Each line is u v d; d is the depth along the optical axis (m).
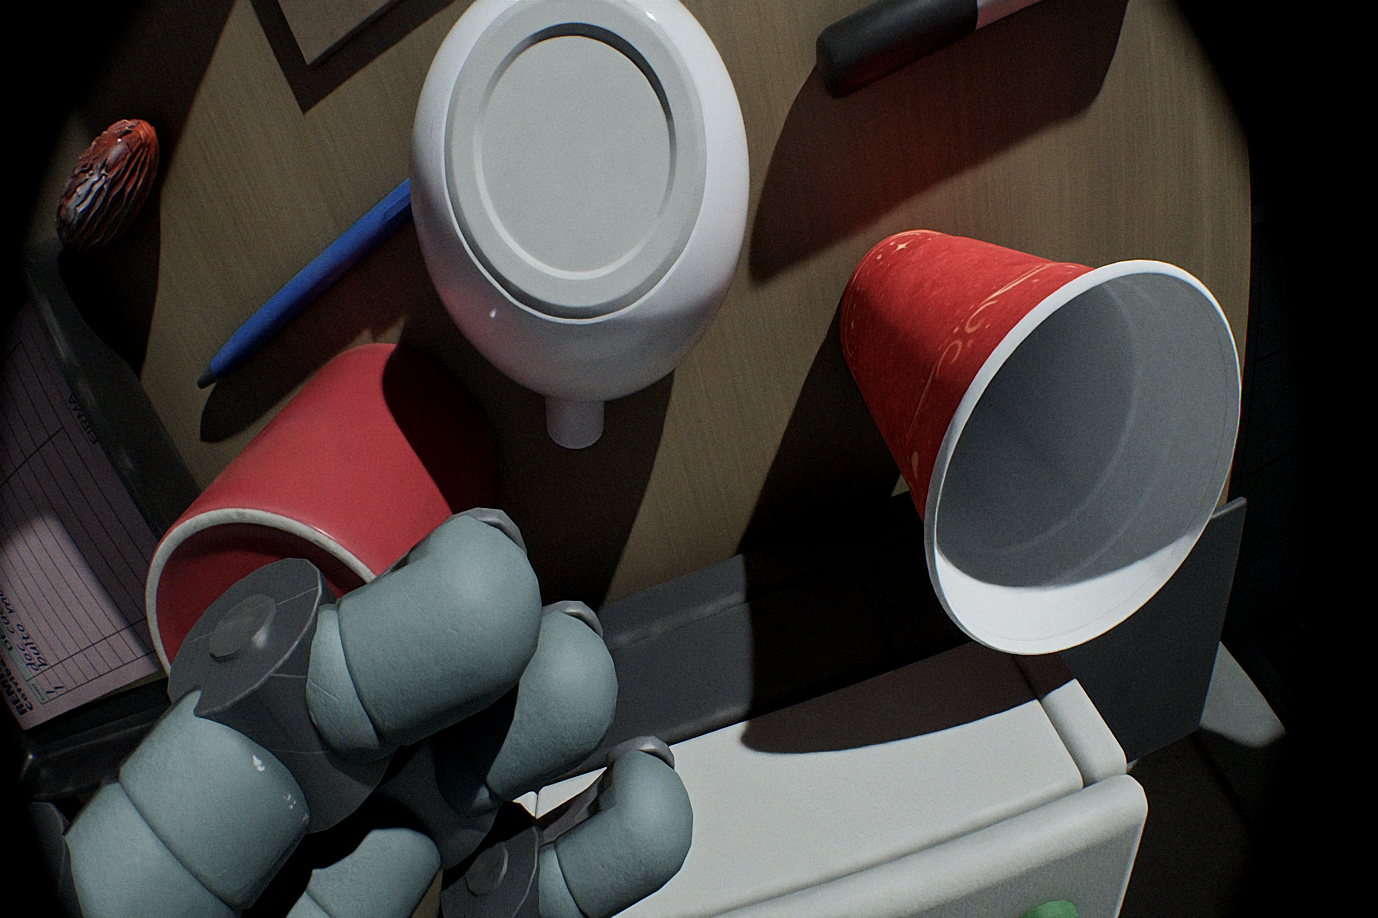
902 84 0.181
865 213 0.199
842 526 0.235
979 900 0.134
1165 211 0.198
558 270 0.137
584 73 0.129
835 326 0.216
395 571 0.055
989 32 0.174
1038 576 0.152
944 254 0.159
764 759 0.174
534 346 0.145
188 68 0.168
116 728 0.289
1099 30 0.172
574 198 0.134
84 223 0.165
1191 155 0.188
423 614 0.053
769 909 0.144
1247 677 0.313
